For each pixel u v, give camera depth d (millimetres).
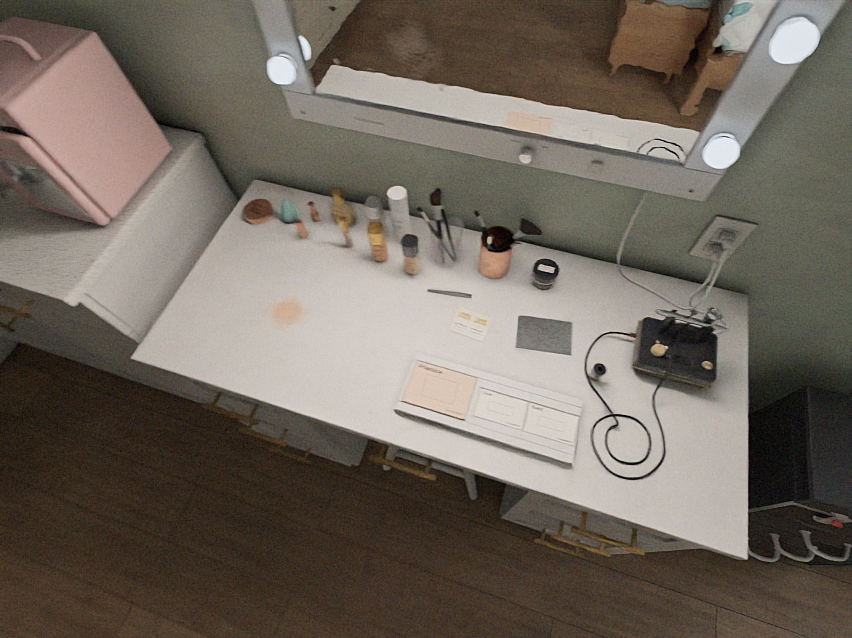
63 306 985
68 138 817
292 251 1053
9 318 1402
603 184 855
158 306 1101
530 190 924
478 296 982
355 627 1355
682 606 1358
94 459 1613
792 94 627
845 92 605
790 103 637
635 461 810
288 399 883
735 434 828
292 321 965
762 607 1351
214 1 784
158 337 956
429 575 1414
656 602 1364
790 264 877
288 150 1051
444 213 962
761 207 791
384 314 967
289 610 1380
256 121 1003
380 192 1076
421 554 1442
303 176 1115
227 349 938
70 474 1590
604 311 956
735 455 810
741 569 1399
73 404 1713
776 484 1022
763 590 1371
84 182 865
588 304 965
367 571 1424
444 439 838
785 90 625
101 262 915
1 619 1390
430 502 1515
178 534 1489
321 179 1103
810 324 1001
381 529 1480
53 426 1674
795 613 1342
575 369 896
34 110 754
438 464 1413
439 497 1521
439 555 1440
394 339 938
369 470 1569
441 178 974
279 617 1372
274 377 906
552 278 949
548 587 1390
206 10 804
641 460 807
